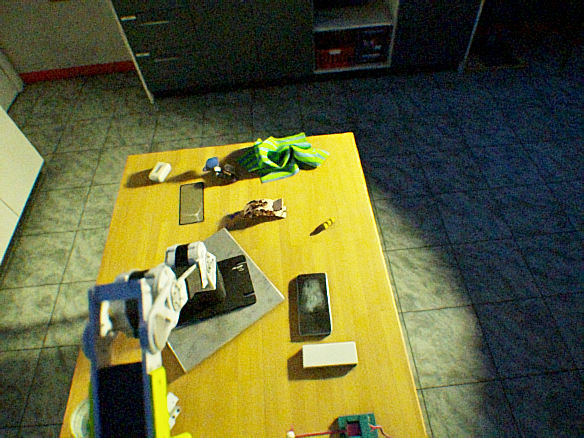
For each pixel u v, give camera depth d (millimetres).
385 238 1986
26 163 2159
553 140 2341
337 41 2863
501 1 2842
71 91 2927
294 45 2509
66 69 2979
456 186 2165
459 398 1522
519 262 1863
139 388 409
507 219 2015
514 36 3058
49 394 1610
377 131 2466
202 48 2468
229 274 882
